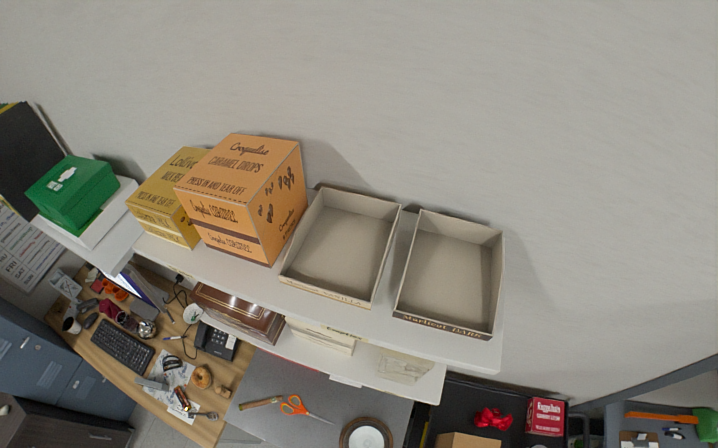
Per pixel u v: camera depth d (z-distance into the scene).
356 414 0.858
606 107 0.237
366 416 0.854
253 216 0.308
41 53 0.381
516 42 0.229
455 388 0.939
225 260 0.389
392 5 0.240
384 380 0.560
